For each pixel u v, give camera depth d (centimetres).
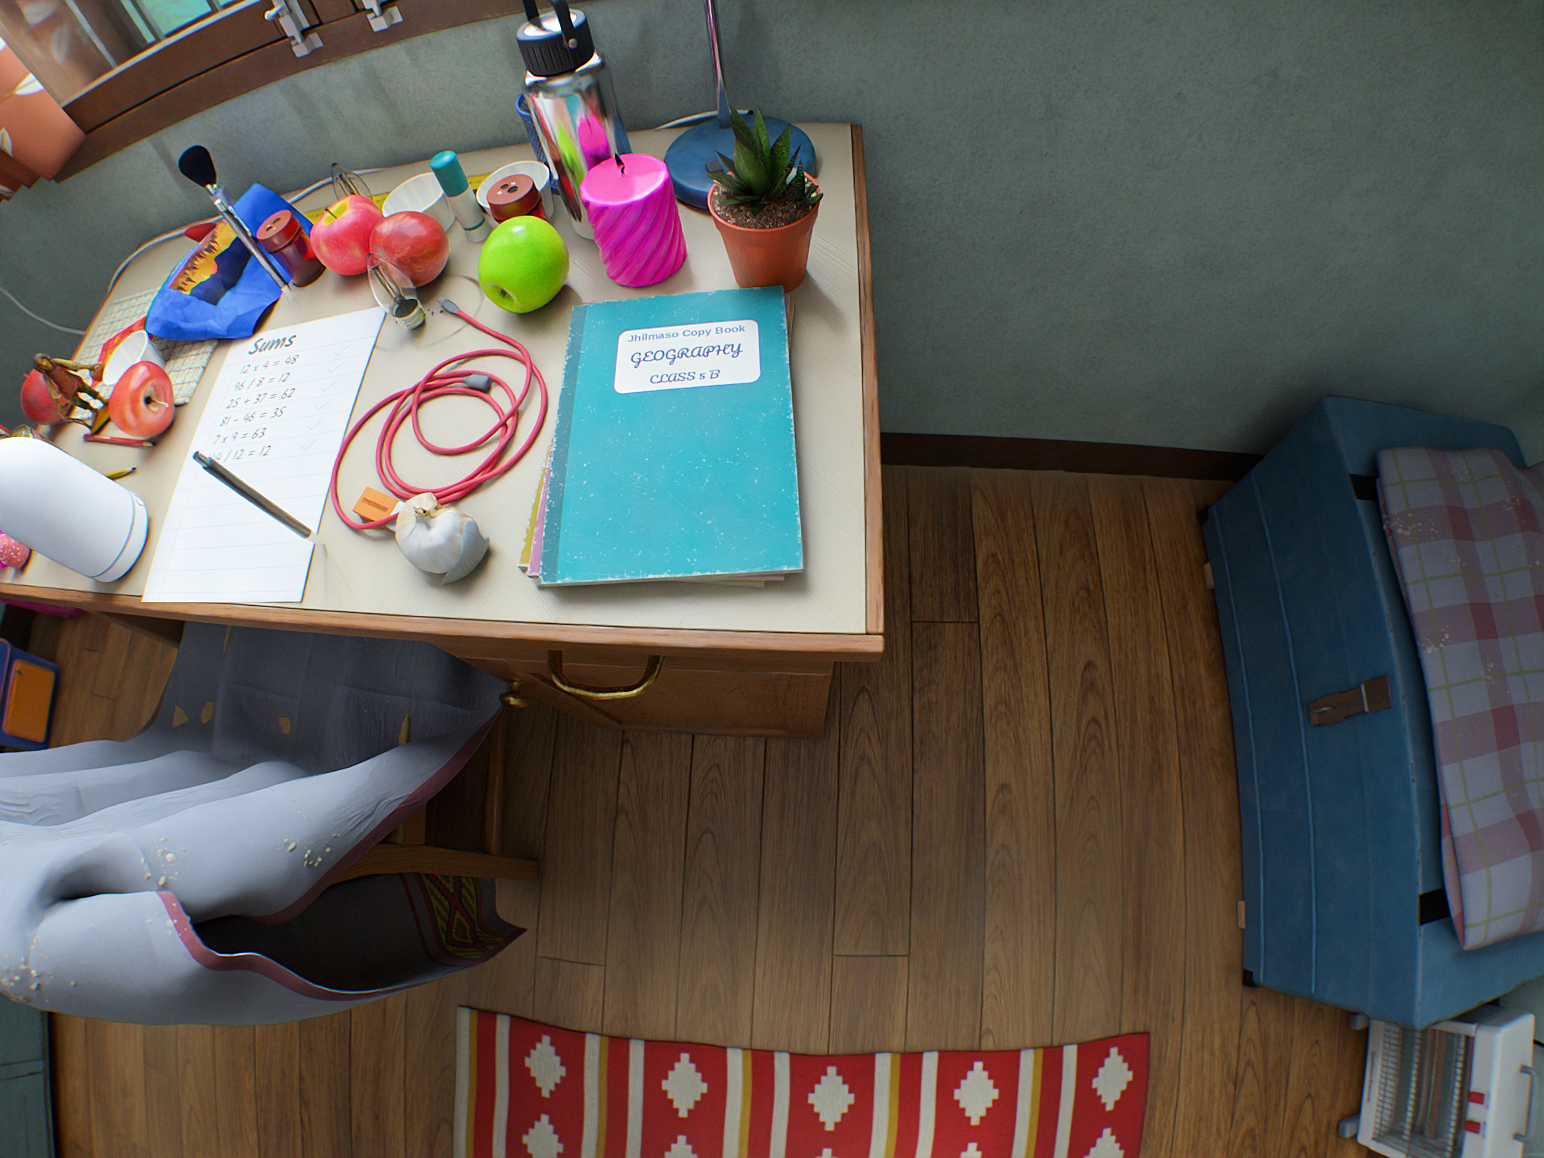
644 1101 89.8
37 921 21.2
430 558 42.0
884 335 95.5
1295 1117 77.7
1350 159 53.6
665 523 43.2
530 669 65.9
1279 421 104.1
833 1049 92.8
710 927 101.4
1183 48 48.1
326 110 57.3
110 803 43.7
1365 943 61.8
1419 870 55.5
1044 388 104.1
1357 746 71.6
